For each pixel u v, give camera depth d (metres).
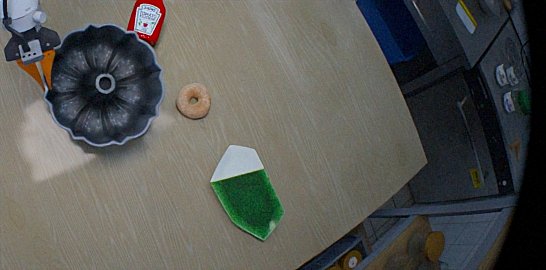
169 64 0.964
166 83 0.951
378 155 0.884
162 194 0.882
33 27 0.673
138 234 0.858
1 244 0.855
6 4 0.607
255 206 0.855
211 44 0.976
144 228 0.862
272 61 0.961
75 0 1.016
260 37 0.979
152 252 0.846
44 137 0.922
